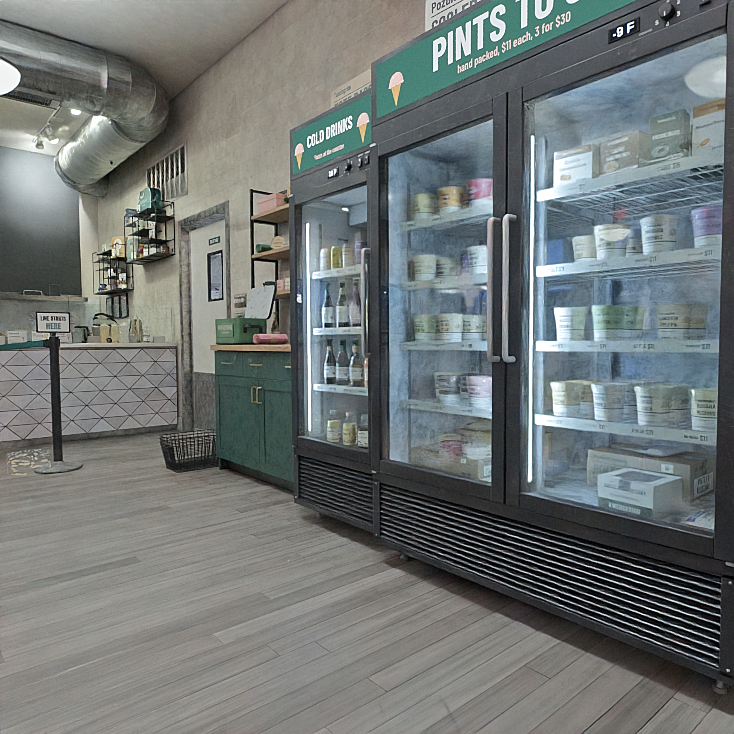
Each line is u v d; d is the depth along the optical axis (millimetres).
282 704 1433
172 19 4337
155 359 5740
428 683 1517
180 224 5687
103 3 4127
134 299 6826
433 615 1892
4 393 4899
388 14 3319
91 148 5946
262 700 1449
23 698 1464
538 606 1759
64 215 7572
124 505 3192
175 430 5895
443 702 1437
